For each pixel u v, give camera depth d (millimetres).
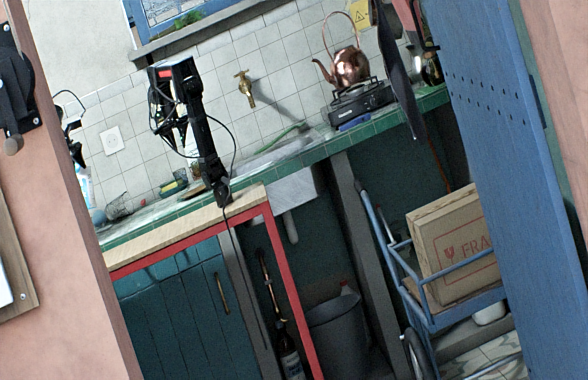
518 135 2558
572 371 2737
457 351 4592
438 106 4852
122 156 4902
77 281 2141
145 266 4002
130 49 4876
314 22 4923
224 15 4814
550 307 2778
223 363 4510
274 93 4935
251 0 4818
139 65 4886
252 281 4784
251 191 4209
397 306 4761
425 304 3458
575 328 2562
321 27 4927
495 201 3098
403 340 3893
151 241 4110
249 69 4917
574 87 2192
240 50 4906
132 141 4900
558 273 2572
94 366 2158
